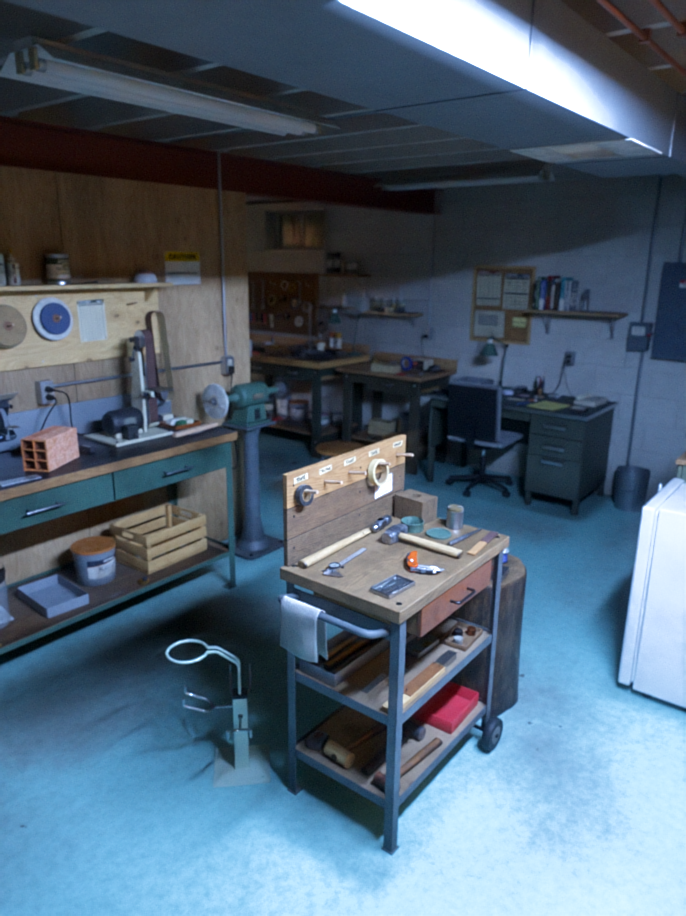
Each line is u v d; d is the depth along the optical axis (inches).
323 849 85.06
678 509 106.34
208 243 155.73
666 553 107.20
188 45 48.08
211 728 106.68
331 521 90.53
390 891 79.51
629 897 79.10
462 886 80.25
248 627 135.96
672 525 105.76
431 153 154.01
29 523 111.05
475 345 232.83
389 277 248.18
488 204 219.62
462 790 94.78
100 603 126.35
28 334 125.91
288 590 85.84
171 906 77.36
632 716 110.63
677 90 95.34
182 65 86.48
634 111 81.24
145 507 155.07
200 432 141.70
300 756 91.57
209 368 162.59
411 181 188.17
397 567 85.18
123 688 116.31
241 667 122.66
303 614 78.74
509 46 55.49
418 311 243.76
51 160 126.56
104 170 135.12
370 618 78.30
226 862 83.07
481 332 229.79
